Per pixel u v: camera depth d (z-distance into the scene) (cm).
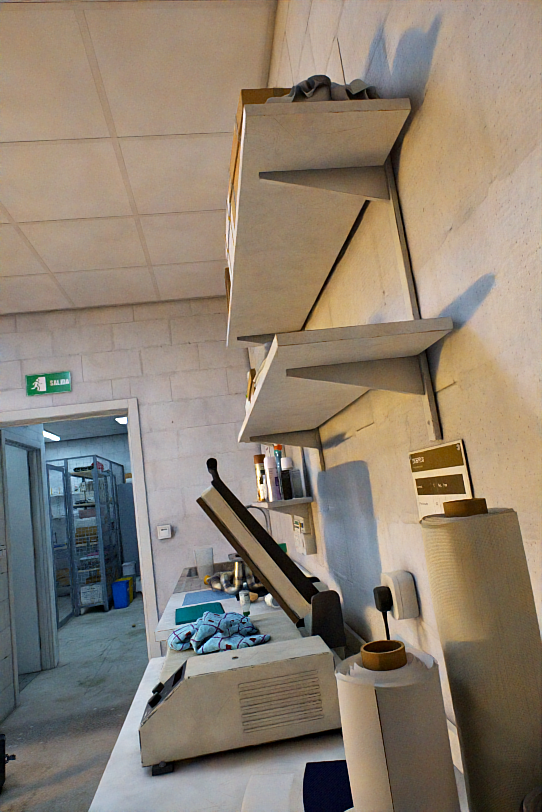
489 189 64.1
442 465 84.8
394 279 97.0
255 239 112.9
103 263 322.7
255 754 104.0
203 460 378.8
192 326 394.2
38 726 355.5
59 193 247.9
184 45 177.2
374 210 103.1
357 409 130.0
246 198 96.9
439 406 84.6
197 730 104.1
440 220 77.1
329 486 171.8
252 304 151.1
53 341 380.8
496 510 58.0
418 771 47.5
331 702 107.7
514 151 58.4
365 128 82.1
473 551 52.2
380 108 78.5
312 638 120.6
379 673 50.7
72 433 942.3
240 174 89.9
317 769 95.2
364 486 131.6
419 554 100.4
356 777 49.8
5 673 387.5
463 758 53.8
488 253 65.8
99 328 386.3
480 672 51.0
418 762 47.7
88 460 1007.7
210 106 206.2
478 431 73.3
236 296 143.5
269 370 83.7
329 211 105.5
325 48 122.4
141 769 104.2
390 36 86.8
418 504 96.7
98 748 309.3
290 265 128.4
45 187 242.1
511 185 59.7
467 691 51.7
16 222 266.8
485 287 67.4
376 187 91.4
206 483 376.2
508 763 49.3
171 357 388.6
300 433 176.5
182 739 103.5
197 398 385.6
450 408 80.9
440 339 81.4
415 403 93.7
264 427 154.8
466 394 75.5
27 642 488.8
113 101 197.2
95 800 95.1
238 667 107.2
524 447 63.1
